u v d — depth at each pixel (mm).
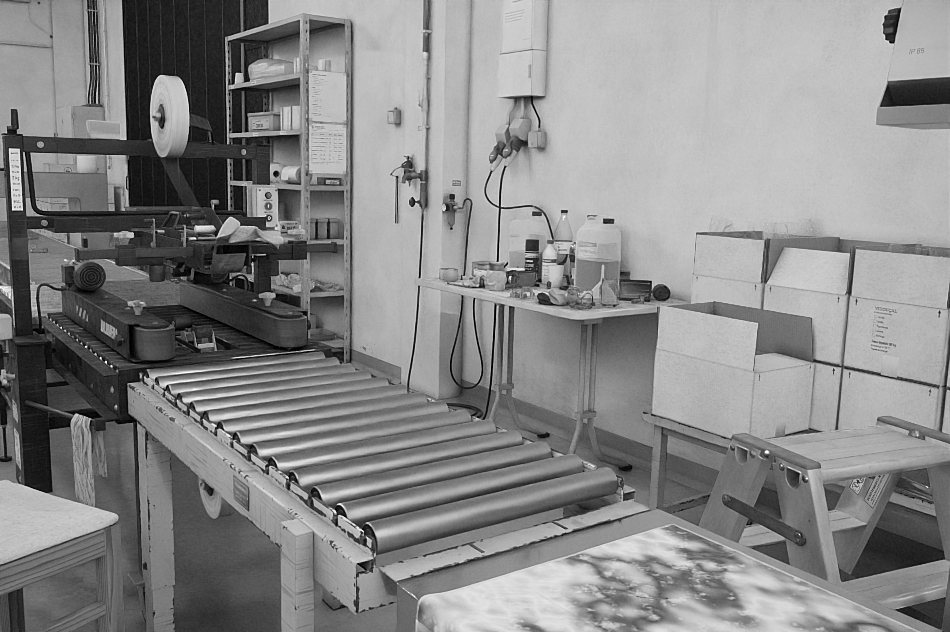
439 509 1372
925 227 2815
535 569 1293
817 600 1220
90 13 10496
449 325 4940
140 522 2404
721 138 3441
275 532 1505
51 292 3579
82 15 11196
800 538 1562
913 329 2452
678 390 2783
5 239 5864
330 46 5740
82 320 2772
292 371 2280
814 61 3091
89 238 5505
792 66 3163
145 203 9684
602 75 3947
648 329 3831
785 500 1600
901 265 2465
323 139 5457
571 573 1283
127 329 2326
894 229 2899
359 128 5502
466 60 4748
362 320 5653
